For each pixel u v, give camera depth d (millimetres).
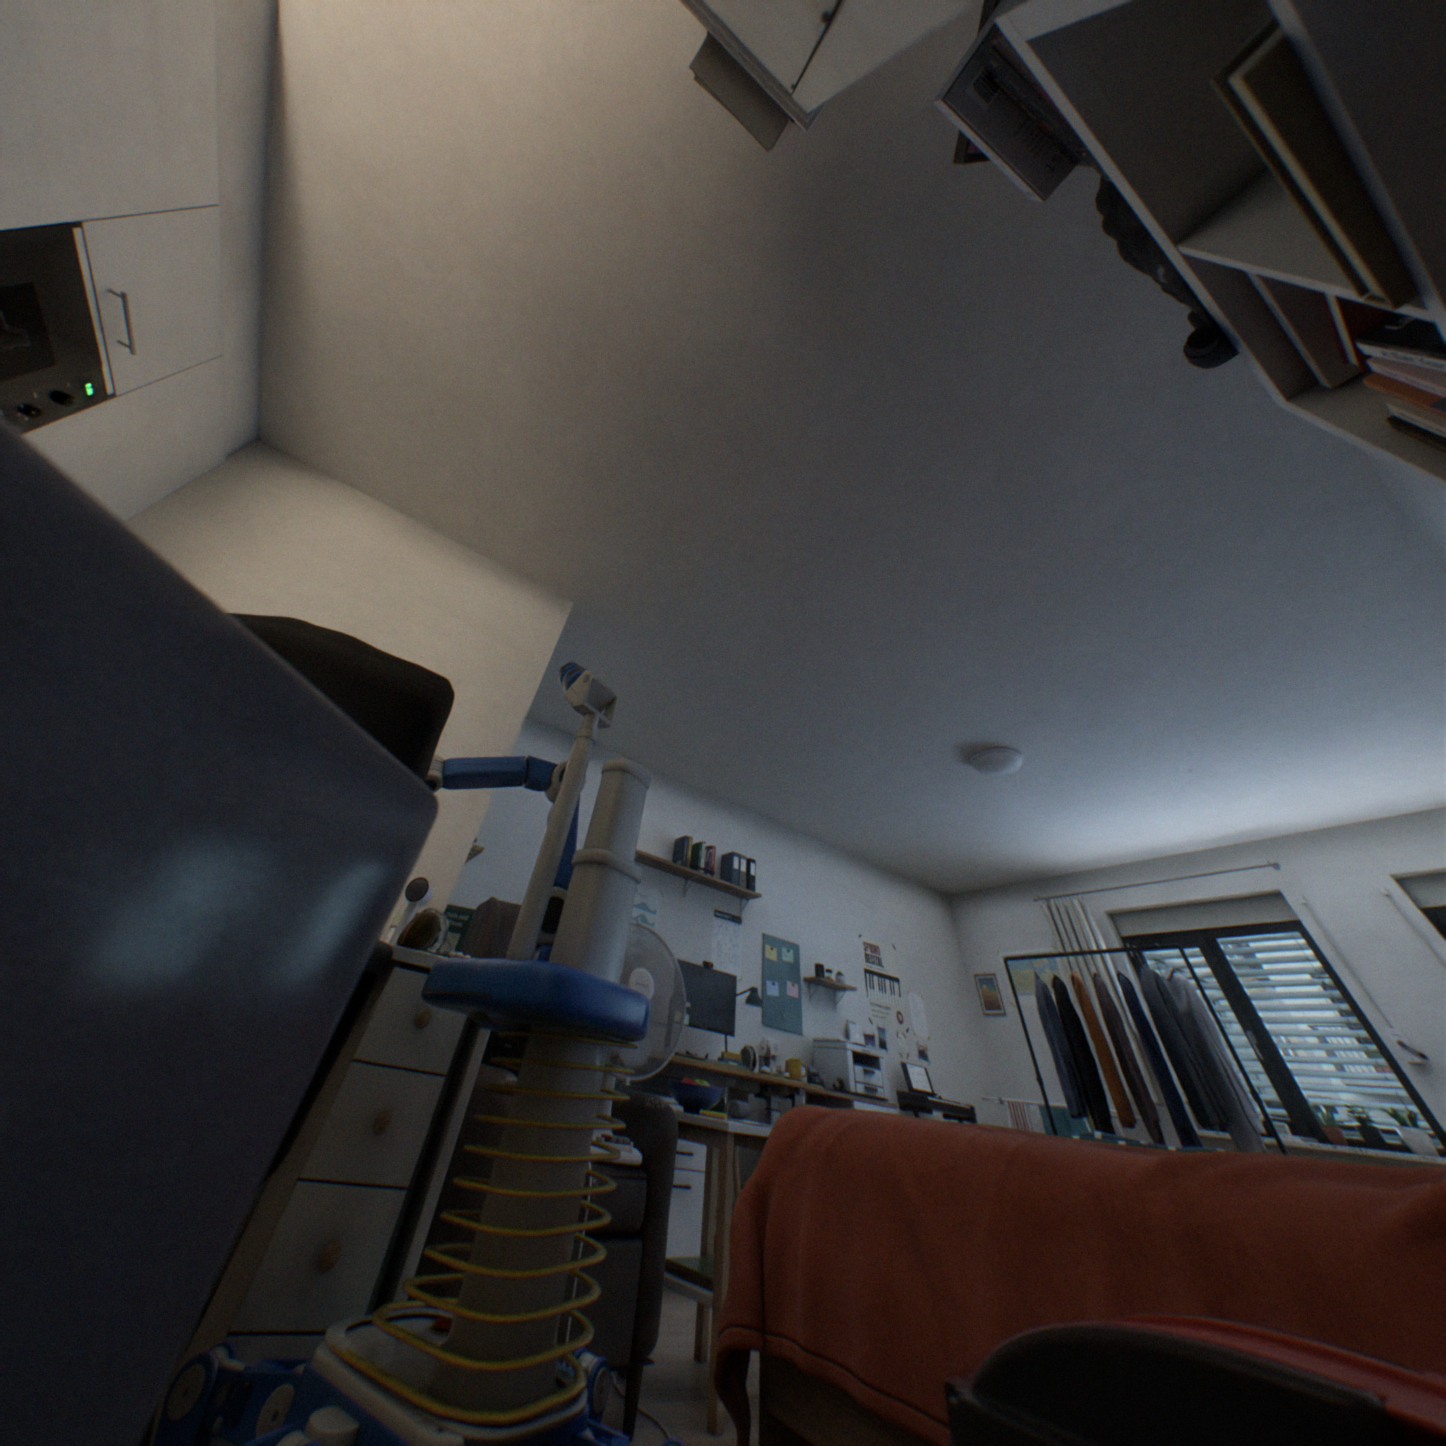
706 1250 1772
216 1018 224
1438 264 371
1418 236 361
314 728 280
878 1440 742
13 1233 164
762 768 4210
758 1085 3123
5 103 1031
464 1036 1125
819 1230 916
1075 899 4789
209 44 1313
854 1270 839
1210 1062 2735
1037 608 2621
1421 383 534
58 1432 173
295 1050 261
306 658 916
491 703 2383
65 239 1257
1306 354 692
